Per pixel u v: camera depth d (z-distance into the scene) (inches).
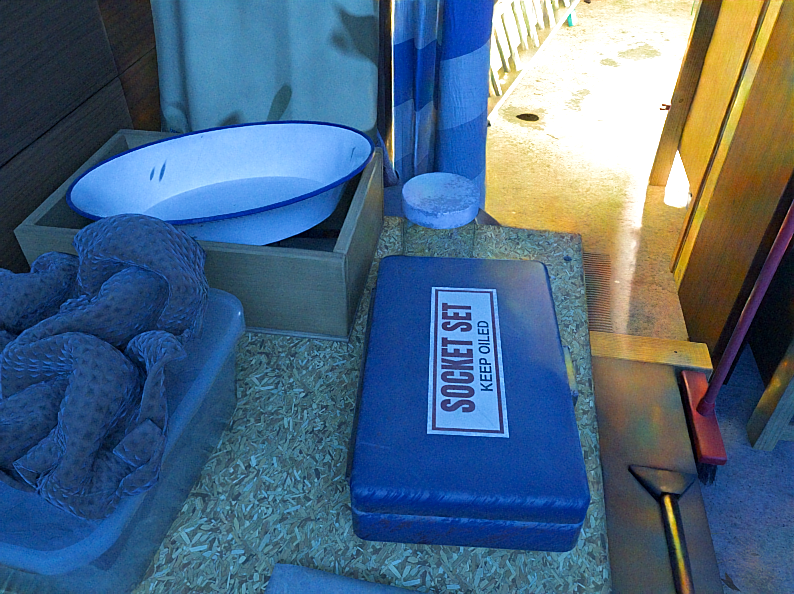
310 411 15.96
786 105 56.66
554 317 15.89
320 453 15.02
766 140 59.97
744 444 64.24
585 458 14.90
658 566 50.73
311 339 17.89
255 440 15.31
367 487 12.27
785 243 49.16
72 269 13.70
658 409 62.52
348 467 13.35
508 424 13.37
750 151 63.40
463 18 48.39
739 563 55.05
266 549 13.25
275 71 20.99
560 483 12.31
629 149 110.45
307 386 16.58
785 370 58.65
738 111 67.89
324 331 17.58
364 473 12.48
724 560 55.19
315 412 15.94
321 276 16.36
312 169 19.93
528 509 12.16
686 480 55.31
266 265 16.40
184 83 21.83
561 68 137.76
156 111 27.93
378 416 13.53
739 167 65.75
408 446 12.96
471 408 13.67
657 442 59.60
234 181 20.75
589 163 106.89
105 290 12.09
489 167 106.05
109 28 24.05
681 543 50.64
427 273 17.18
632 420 61.52
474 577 12.79
